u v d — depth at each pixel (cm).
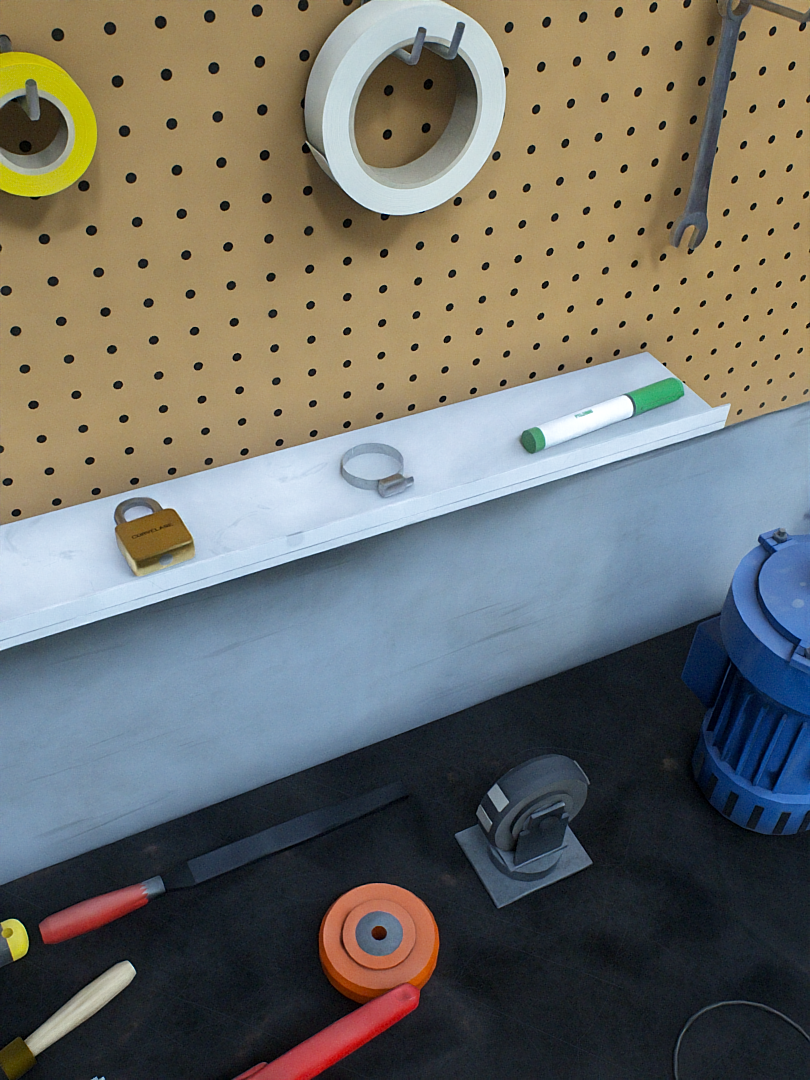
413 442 76.4
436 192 63.0
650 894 96.4
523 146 68.3
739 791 98.3
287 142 61.1
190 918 93.3
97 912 91.1
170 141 58.0
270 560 67.5
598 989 89.9
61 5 51.5
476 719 109.8
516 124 67.1
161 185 59.4
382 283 70.2
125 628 82.7
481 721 109.7
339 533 68.8
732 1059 86.2
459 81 61.8
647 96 70.1
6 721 83.3
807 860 99.3
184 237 61.9
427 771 105.1
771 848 100.1
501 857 96.0
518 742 107.9
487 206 70.0
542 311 78.1
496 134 62.5
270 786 103.2
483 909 94.8
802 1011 89.2
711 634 99.0
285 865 97.3
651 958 92.0
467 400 80.2
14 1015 86.8
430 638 101.2
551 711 110.9
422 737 108.0
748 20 69.9
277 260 65.6
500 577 100.0
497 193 69.7
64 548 67.5
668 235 78.9
